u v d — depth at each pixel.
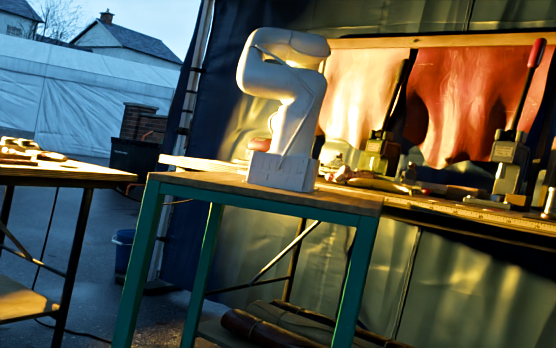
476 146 1.622
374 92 1.842
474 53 1.655
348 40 1.915
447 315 1.724
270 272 2.169
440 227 1.106
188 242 2.471
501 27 1.699
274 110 2.228
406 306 1.803
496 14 1.709
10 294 1.633
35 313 1.504
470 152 1.633
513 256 1.628
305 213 0.790
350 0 2.059
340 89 1.954
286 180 0.907
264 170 0.916
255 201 0.809
